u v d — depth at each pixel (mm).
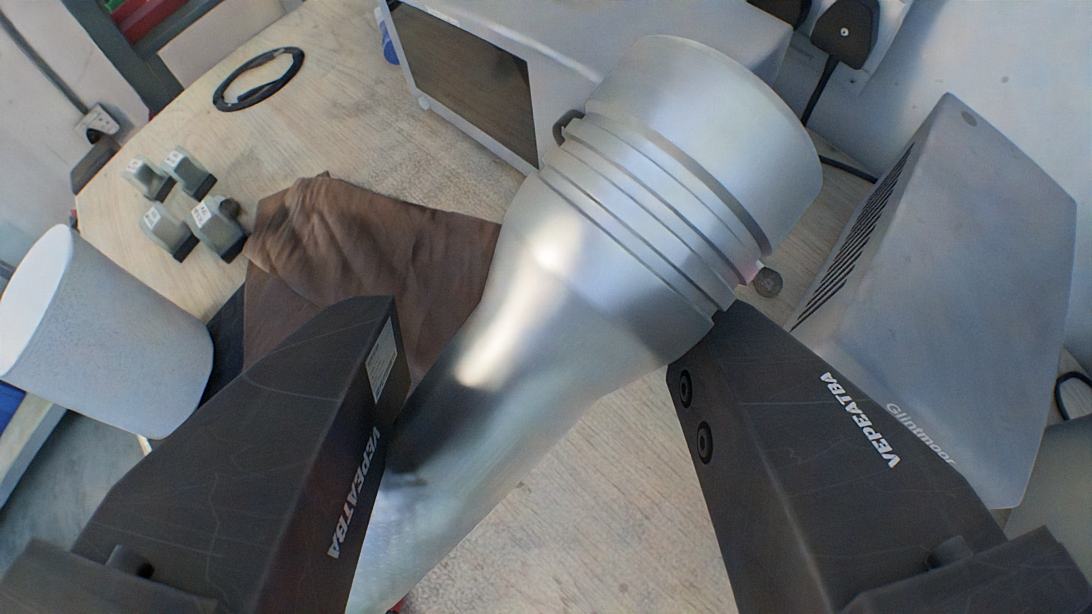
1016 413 142
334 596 57
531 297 70
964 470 145
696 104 59
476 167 414
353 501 68
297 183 418
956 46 246
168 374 284
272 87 491
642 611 259
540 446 82
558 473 302
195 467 53
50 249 214
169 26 491
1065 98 194
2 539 969
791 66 386
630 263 63
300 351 79
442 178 412
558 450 308
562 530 285
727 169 60
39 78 860
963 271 173
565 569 274
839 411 65
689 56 60
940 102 227
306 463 56
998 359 154
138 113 1247
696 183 62
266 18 1435
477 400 78
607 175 65
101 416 245
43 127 957
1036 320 159
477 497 83
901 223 186
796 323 272
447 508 83
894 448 57
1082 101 183
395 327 98
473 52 298
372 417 81
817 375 73
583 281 65
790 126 58
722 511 71
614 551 277
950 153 203
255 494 51
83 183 1026
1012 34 203
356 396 74
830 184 387
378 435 83
